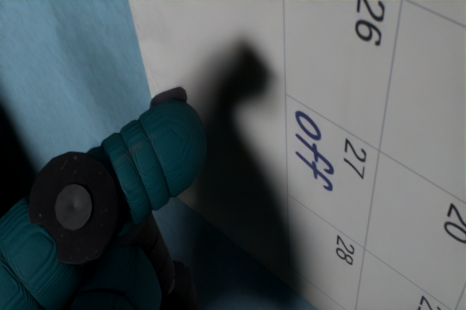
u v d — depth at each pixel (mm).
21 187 609
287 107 149
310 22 125
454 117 112
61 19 250
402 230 145
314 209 169
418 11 103
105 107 273
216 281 301
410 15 105
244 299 285
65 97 311
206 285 319
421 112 117
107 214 100
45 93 335
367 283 173
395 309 170
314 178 160
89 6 221
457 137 114
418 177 129
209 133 189
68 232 98
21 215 97
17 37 312
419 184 130
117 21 211
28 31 293
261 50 143
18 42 316
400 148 128
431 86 111
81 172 100
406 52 111
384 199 143
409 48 110
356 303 185
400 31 109
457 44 101
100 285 110
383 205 144
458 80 106
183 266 140
